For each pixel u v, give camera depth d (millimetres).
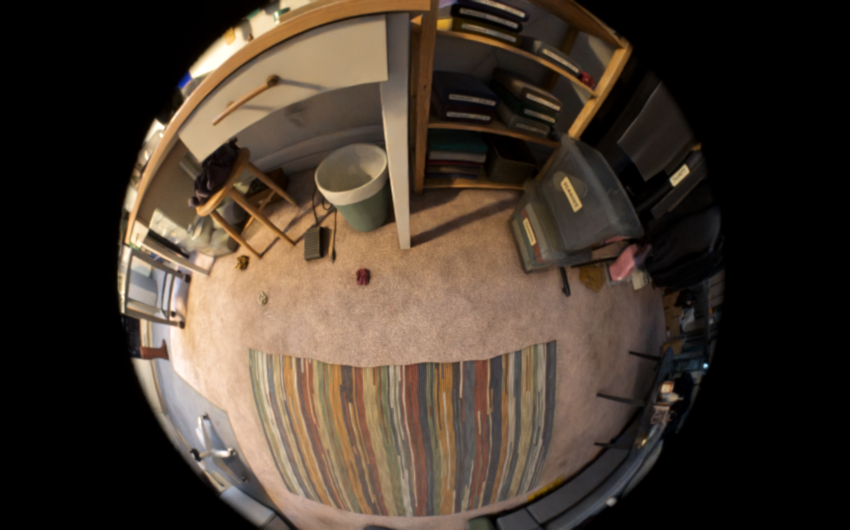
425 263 732
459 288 709
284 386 532
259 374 528
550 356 629
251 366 533
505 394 579
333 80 126
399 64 134
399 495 386
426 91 356
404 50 114
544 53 176
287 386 535
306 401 526
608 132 424
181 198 350
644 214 321
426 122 465
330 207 793
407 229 582
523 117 442
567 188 404
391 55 119
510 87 381
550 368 612
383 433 514
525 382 595
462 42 325
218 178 265
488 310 687
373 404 553
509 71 400
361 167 635
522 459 458
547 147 866
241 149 350
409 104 639
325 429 493
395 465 460
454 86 373
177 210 335
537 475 399
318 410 520
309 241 692
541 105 376
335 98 527
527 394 578
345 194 473
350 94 529
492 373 609
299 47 61
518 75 393
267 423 446
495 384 595
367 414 537
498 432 522
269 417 461
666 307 681
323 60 93
